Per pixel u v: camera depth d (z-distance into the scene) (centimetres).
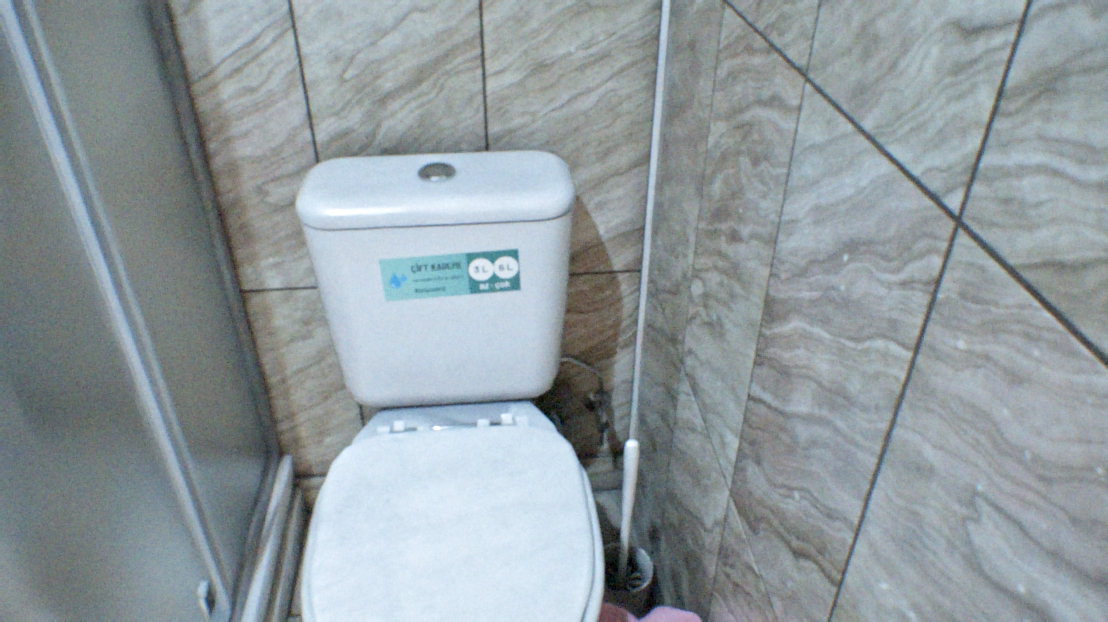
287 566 143.4
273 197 123.6
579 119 121.3
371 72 114.3
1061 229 39.3
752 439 87.4
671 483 128.1
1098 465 37.8
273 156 119.9
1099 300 37.2
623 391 152.7
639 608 135.7
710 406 103.2
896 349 55.7
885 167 55.8
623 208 130.6
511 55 114.9
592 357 147.3
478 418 124.5
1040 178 40.6
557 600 93.4
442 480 108.0
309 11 108.9
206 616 120.7
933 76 49.4
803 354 72.0
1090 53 36.9
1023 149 41.7
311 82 114.3
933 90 49.5
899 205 54.2
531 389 124.7
